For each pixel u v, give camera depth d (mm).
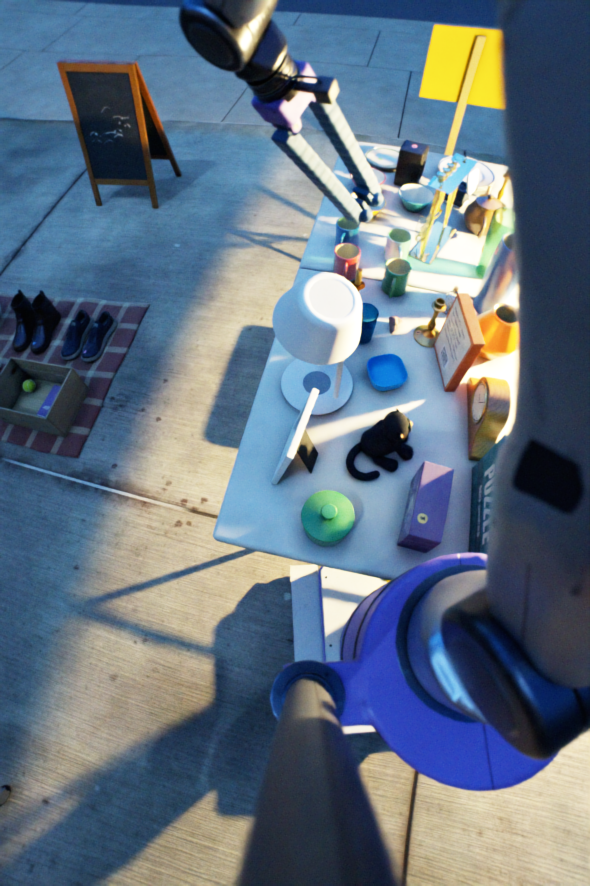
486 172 1571
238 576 1642
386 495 1013
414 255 1365
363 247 1386
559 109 121
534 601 234
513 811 1259
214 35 375
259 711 1423
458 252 1379
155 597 1605
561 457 185
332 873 82
